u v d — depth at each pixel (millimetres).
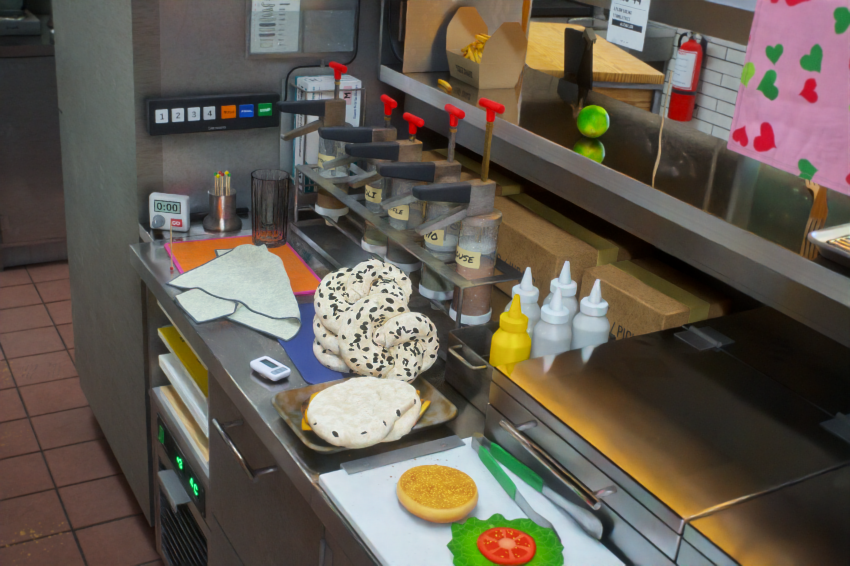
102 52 2190
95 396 2805
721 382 1394
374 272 1576
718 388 1377
